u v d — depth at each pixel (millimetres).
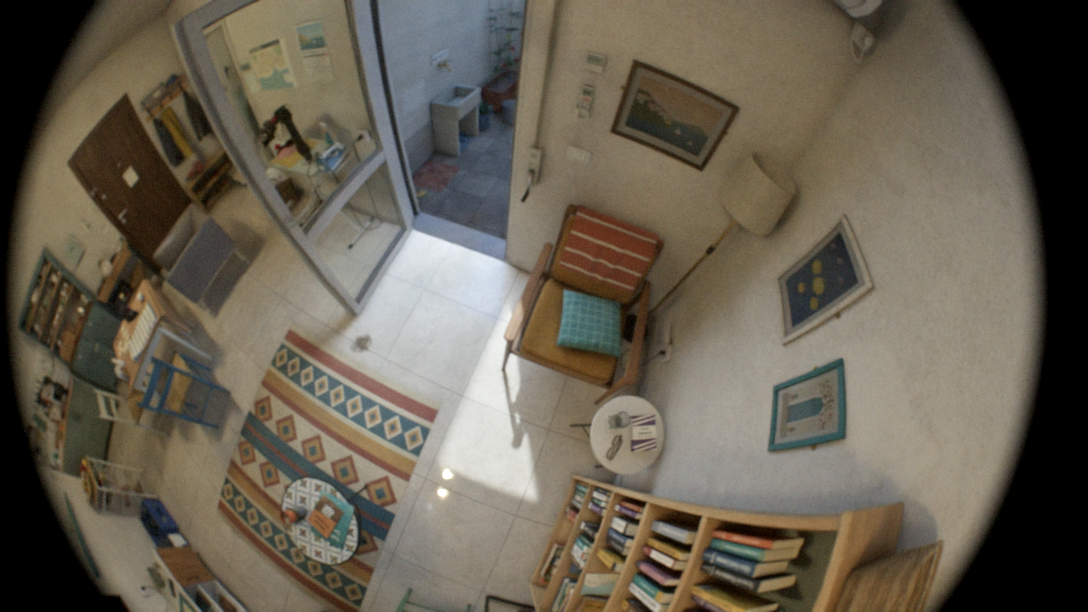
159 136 1248
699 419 1127
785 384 683
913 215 281
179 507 873
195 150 1937
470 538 1408
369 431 1656
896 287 340
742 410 868
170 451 1100
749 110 819
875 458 266
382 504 1436
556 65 1005
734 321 1146
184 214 1512
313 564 1099
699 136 1017
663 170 1241
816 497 381
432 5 1707
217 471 1215
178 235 1469
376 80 1329
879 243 414
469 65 2778
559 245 1663
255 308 1936
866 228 469
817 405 524
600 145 1267
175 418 1271
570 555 1093
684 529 569
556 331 1652
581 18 798
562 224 1645
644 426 1304
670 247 1615
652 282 1930
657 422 1344
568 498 1531
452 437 1717
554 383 1953
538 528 1478
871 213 447
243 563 892
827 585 109
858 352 437
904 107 233
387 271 2242
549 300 1764
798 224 826
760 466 646
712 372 1183
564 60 975
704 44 701
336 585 1058
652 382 1830
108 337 963
